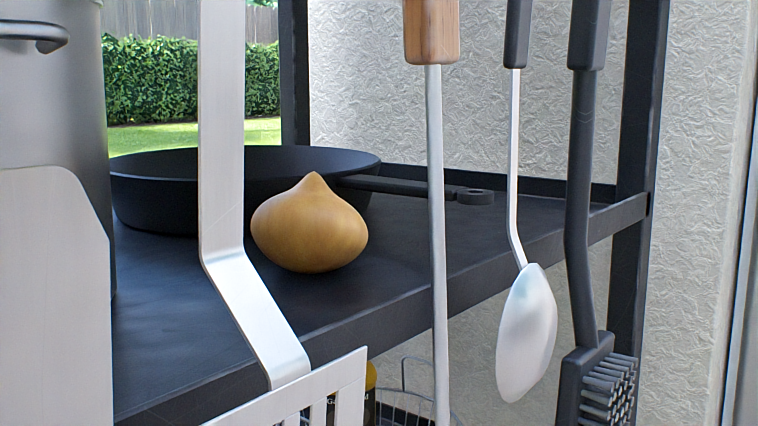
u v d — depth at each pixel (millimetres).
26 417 162
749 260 770
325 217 434
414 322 366
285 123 938
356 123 986
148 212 571
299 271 458
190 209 556
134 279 458
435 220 301
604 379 464
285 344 233
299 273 472
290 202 440
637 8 640
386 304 344
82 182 360
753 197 757
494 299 894
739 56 680
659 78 650
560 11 781
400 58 922
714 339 738
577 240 471
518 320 377
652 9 632
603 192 714
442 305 308
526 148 833
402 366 856
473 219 645
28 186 150
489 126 858
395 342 354
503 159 854
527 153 833
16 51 312
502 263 439
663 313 765
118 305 407
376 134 967
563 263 828
